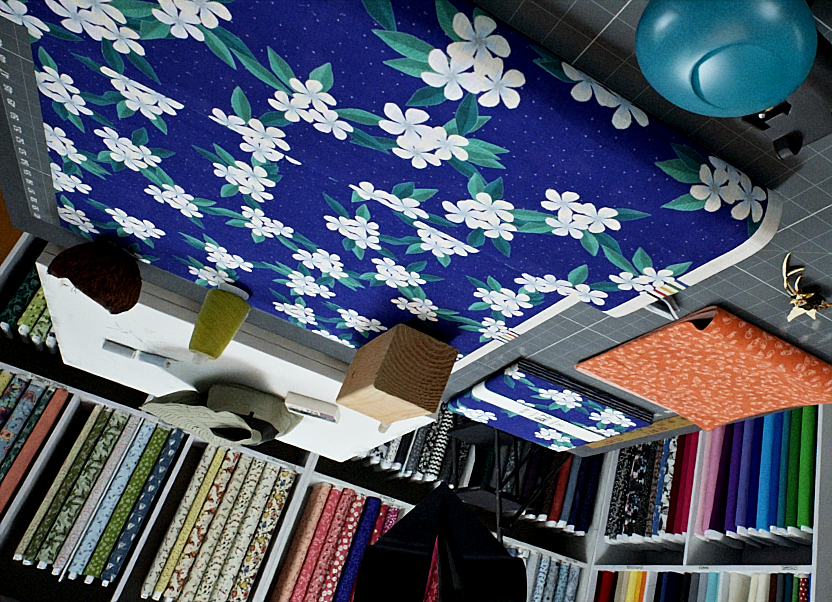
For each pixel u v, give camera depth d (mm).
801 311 651
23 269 2810
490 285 781
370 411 993
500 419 1141
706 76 351
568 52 468
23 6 475
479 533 247
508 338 895
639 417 999
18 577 2549
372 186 570
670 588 2865
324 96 481
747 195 506
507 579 215
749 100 360
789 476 2576
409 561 213
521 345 908
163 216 822
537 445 3301
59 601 2584
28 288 2622
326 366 1128
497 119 462
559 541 3658
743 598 2565
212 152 676
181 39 465
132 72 513
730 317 701
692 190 490
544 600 3216
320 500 2904
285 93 489
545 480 2845
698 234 520
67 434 2732
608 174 485
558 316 811
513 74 439
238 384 1275
